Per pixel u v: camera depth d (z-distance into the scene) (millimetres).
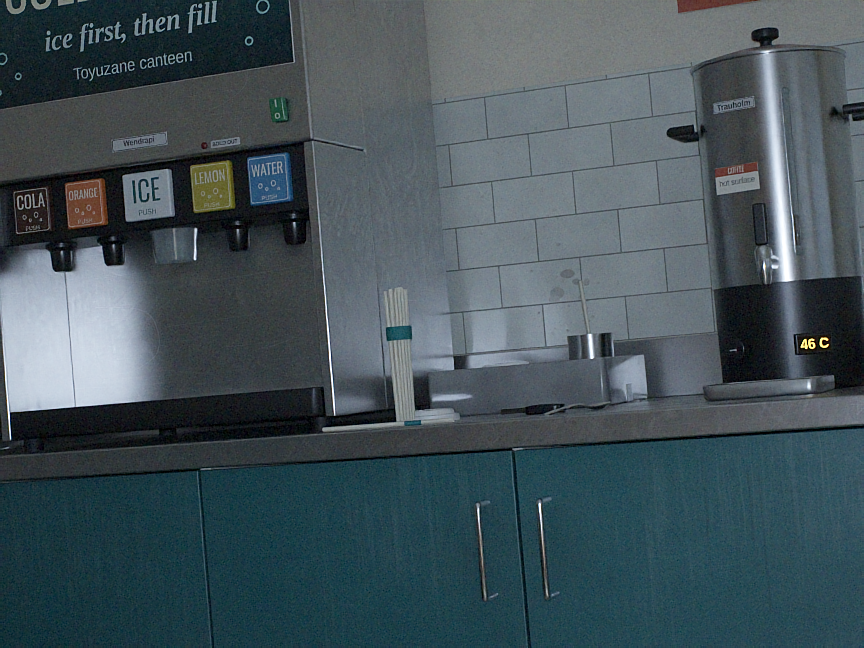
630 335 3017
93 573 2705
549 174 3071
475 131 3123
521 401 2769
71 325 3025
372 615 2528
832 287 2616
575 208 3053
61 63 2802
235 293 2904
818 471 2286
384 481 2520
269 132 2665
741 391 2475
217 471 2622
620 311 3023
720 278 2682
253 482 2600
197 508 2636
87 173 2805
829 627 2282
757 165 2612
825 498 2283
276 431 2835
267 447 2568
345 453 2521
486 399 2791
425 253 3009
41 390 2935
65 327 3016
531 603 2436
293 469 2575
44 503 2739
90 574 2707
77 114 2795
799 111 2613
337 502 2548
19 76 2832
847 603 2273
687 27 2985
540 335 3078
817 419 2267
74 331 3023
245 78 2680
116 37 2763
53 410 2800
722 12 2962
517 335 3095
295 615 2575
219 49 2694
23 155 2834
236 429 3235
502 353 3093
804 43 2910
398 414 2559
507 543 2449
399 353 2558
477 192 3122
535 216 3081
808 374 2605
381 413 3181
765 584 2313
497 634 2456
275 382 2877
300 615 2571
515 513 2445
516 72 3101
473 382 2799
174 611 2652
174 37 2724
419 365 2941
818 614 2287
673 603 2360
